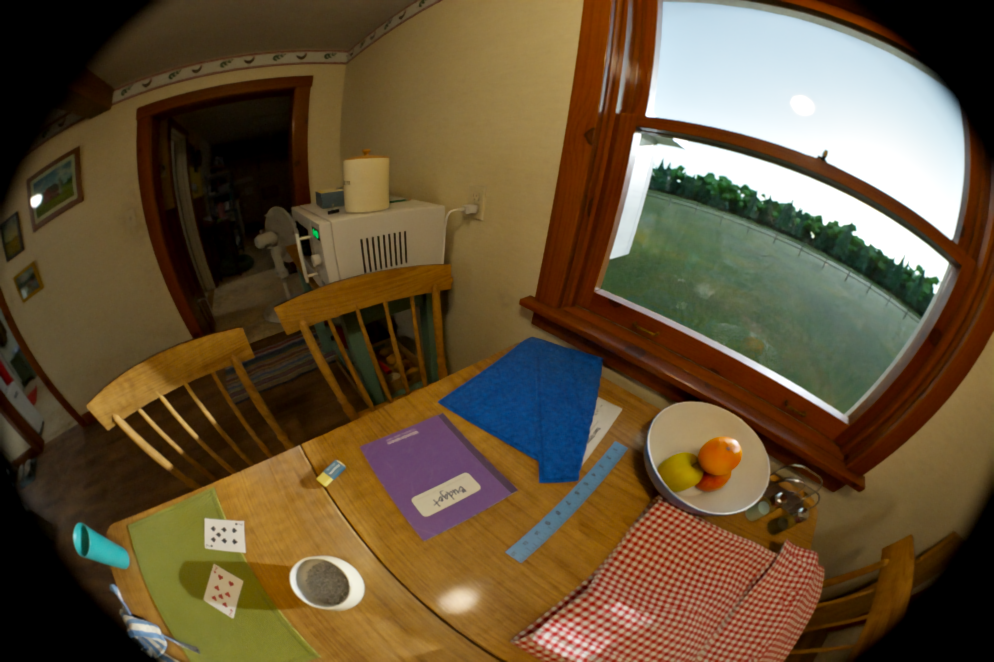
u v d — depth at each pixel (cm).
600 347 67.7
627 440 51.2
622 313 67.0
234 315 189.0
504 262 80.5
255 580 17.7
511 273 80.5
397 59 68.9
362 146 111.2
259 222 443.6
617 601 21.8
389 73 75.6
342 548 27.9
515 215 70.5
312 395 136.0
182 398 108.2
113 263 60.0
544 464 45.3
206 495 26.6
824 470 31.1
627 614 19.6
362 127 104.8
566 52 38.0
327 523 30.9
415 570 27.3
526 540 33.3
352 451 43.5
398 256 79.4
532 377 64.8
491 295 90.5
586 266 68.2
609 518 36.8
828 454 32.6
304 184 129.4
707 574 24.5
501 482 42.0
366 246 70.5
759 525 31.0
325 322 191.4
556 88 45.2
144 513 15.9
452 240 92.6
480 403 56.8
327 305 64.3
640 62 36.7
